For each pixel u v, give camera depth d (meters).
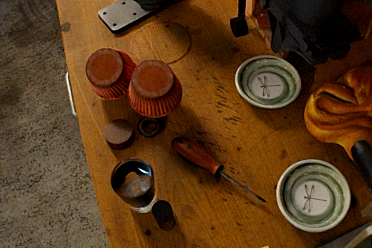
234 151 0.529
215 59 0.615
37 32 1.989
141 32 0.658
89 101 0.589
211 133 0.546
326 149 0.520
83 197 1.479
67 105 1.713
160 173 0.520
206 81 0.593
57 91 1.760
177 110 0.569
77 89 0.603
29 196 1.492
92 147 0.547
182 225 0.480
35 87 1.785
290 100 0.538
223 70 0.602
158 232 0.478
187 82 0.594
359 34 0.405
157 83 0.505
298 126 0.542
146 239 0.474
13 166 1.569
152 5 0.665
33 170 1.553
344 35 0.400
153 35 0.652
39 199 1.483
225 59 0.613
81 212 1.447
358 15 0.559
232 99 0.573
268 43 0.617
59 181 1.520
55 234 1.404
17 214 1.453
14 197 1.493
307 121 0.532
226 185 0.504
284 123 0.546
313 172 0.492
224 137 0.541
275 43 0.499
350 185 0.490
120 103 0.583
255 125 0.548
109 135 0.535
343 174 0.499
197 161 0.502
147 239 0.474
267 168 0.513
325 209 0.468
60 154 1.585
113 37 0.657
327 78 0.583
